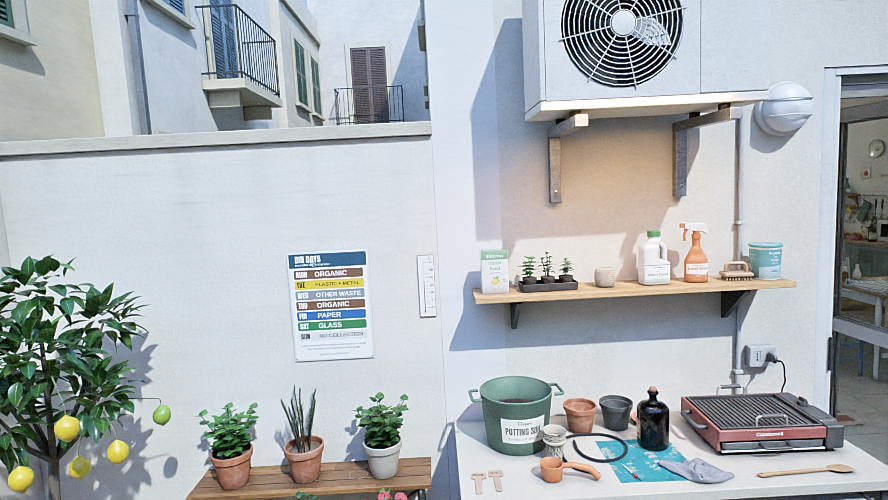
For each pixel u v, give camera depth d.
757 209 2.019
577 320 2.057
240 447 1.939
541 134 1.972
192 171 1.965
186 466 2.098
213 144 1.936
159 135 1.928
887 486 1.556
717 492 1.549
